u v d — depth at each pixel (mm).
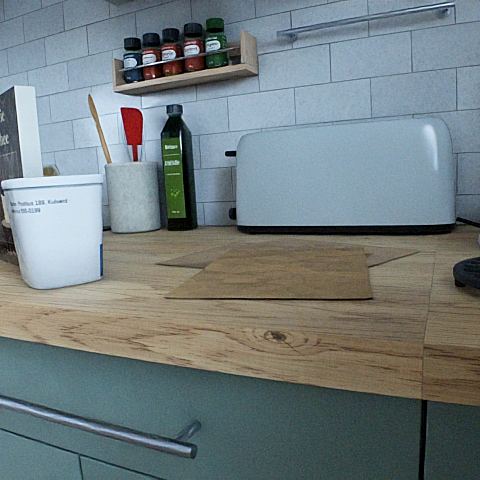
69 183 455
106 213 1138
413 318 314
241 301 385
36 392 489
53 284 467
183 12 963
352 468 343
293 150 767
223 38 895
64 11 1098
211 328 329
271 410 365
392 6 790
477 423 299
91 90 1099
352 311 340
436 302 348
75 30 1092
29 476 523
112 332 371
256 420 373
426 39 775
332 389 340
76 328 389
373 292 389
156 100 1025
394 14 760
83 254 479
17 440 520
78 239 473
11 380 505
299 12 860
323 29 847
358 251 568
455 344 262
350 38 829
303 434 356
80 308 388
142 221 953
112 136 1093
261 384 365
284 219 791
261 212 809
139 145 1064
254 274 480
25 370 491
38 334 412
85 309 384
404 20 785
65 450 487
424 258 522
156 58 961
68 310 389
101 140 967
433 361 267
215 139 978
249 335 317
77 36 1093
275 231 803
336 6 830
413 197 698
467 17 742
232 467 391
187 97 991
